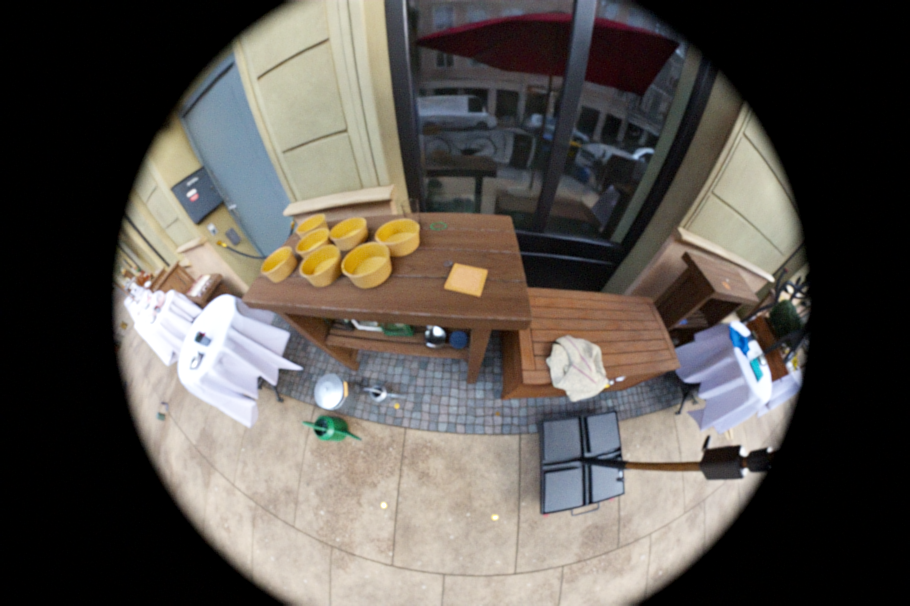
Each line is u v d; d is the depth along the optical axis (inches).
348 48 11.11
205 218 33.48
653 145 35.40
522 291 20.64
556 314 35.70
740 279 24.59
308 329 31.29
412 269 22.67
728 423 18.79
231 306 27.83
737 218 19.15
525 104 56.37
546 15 23.09
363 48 11.56
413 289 20.80
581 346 30.46
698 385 33.63
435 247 25.12
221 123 18.57
